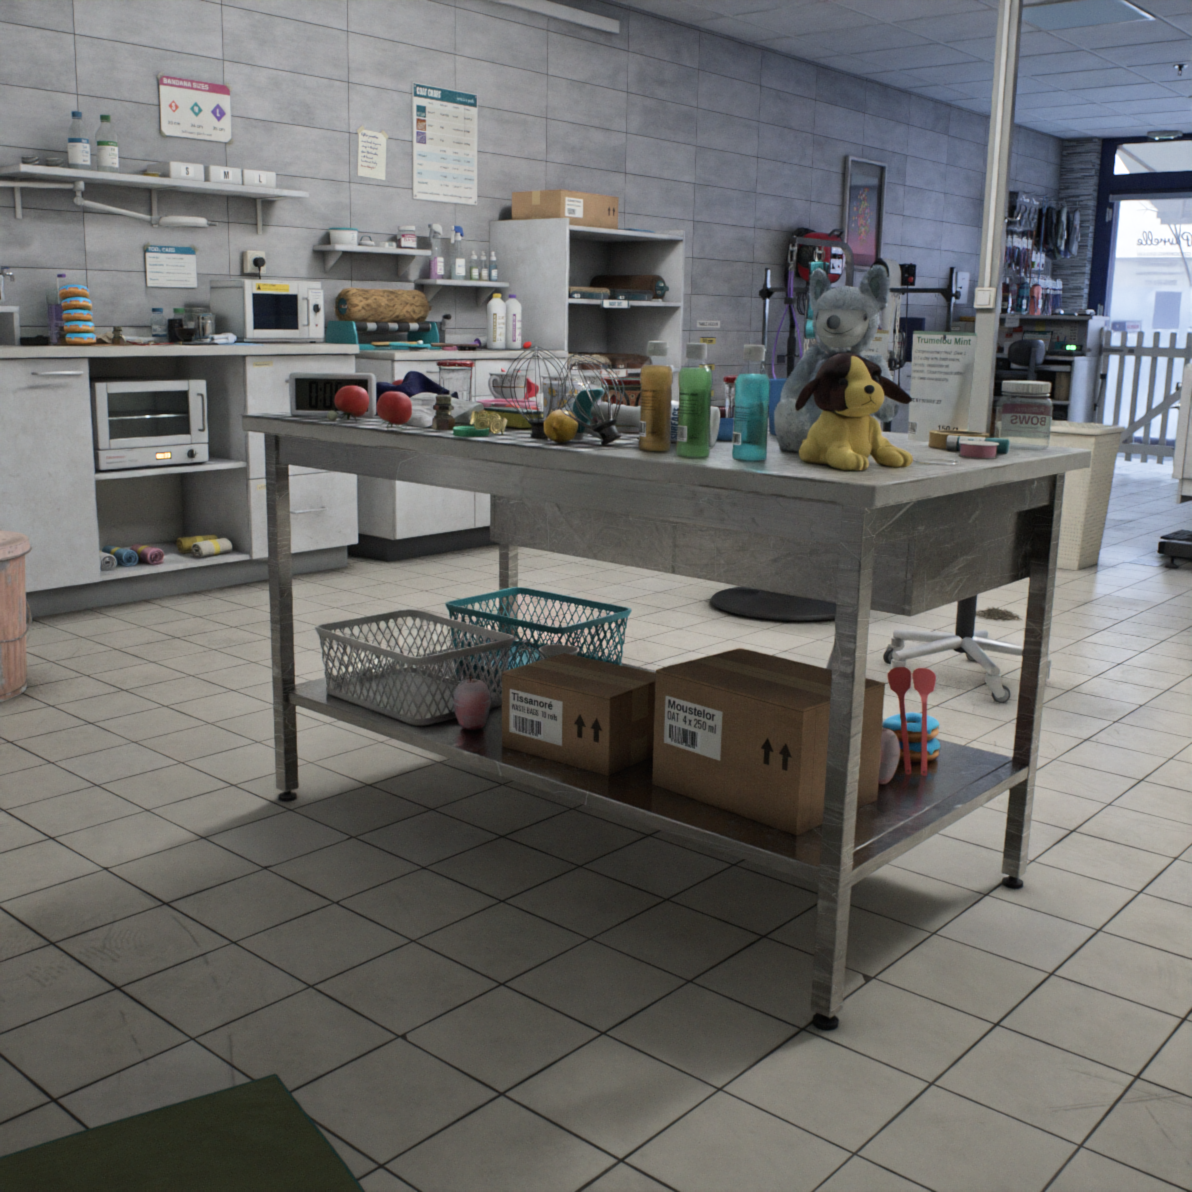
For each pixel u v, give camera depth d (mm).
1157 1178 1550
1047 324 9605
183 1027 1842
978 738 3212
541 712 2271
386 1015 1888
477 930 2157
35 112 4394
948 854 2504
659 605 4628
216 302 4883
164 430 4758
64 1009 1880
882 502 1675
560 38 6208
